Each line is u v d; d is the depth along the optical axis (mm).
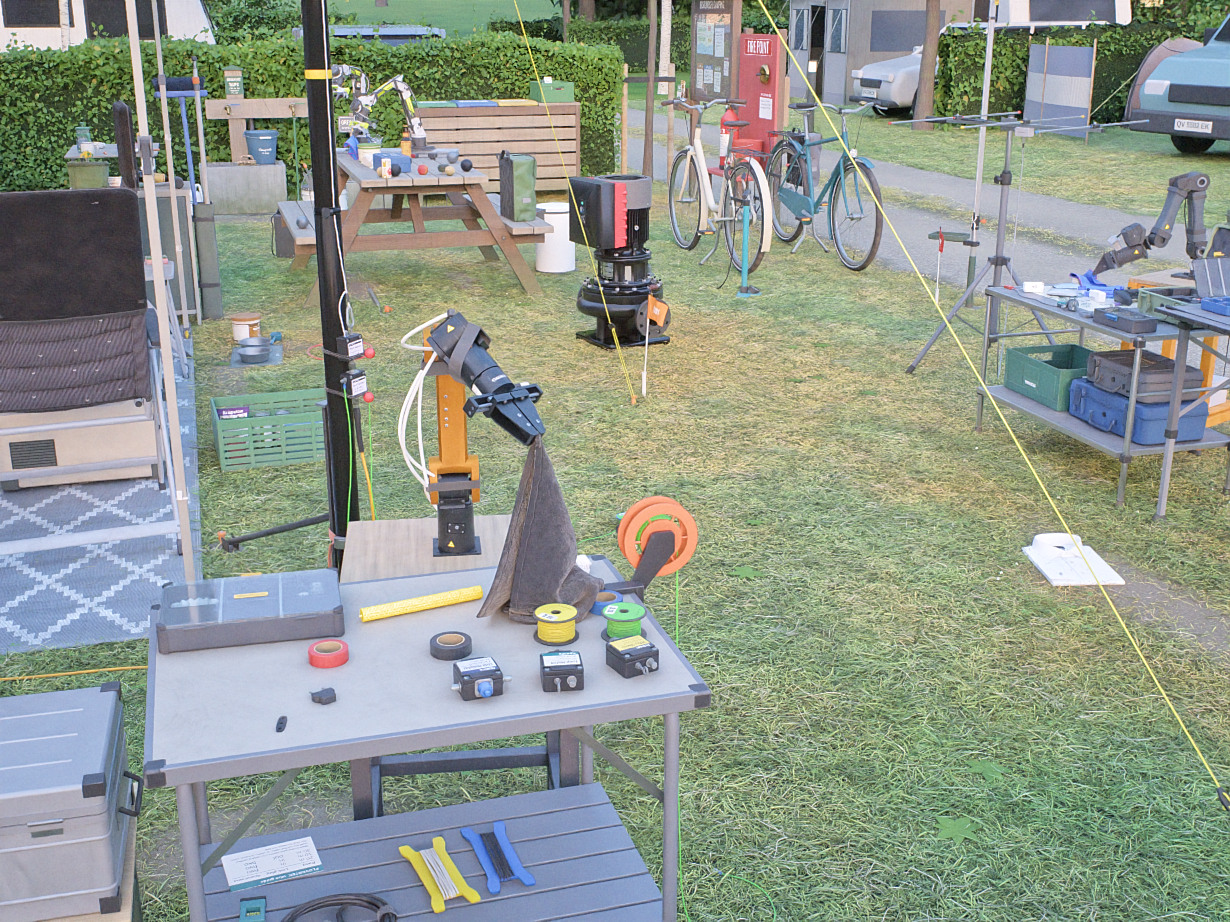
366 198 7869
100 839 1854
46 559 4308
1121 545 4380
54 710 2025
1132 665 3603
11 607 3960
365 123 8590
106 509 4741
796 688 3489
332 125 3308
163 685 1953
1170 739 3205
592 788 2479
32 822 1820
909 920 2590
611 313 6916
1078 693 3403
